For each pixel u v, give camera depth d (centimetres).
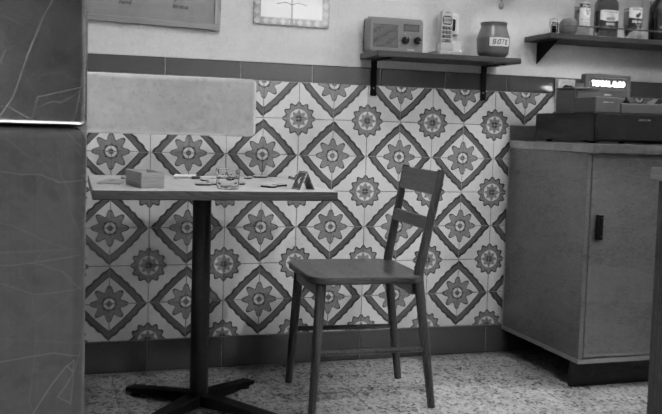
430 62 349.5
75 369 13.7
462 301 365.9
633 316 323.8
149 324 327.0
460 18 356.3
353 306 351.2
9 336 13.3
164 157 324.2
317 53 339.1
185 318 331.2
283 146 337.7
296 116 338.4
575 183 319.9
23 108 13.1
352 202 347.9
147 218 323.9
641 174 320.3
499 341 372.6
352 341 352.2
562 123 339.3
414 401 301.2
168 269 327.7
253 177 319.3
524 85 367.3
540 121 354.7
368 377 328.7
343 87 343.3
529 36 361.5
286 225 340.4
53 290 13.5
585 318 317.4
